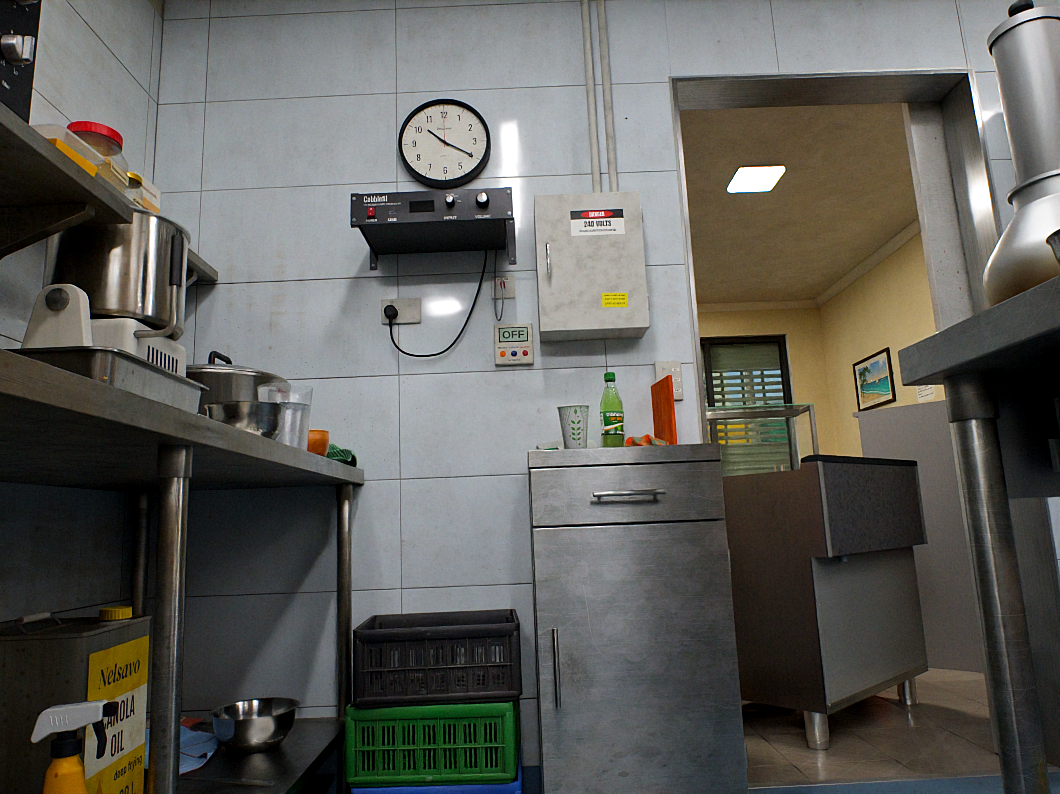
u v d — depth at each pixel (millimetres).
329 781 1856
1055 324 534
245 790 1340
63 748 882
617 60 2214
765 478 2374
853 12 2238
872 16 2236
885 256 4953
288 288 2092
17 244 1193
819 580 2236
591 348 2054
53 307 1207
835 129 3372
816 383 5994
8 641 1052
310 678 1902
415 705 1574
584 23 2185
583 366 2045
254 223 2128
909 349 739
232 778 1409
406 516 1975
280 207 2136
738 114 3216
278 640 1920
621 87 2197
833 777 1950
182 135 2181
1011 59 687
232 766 1483
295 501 1984
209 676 1905
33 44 1005
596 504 1626
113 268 1293
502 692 1580
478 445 2007
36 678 1045
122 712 1162
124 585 1914
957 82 2243
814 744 2189
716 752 1532
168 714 929
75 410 709
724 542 1609
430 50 2224
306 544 1963
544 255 1977
